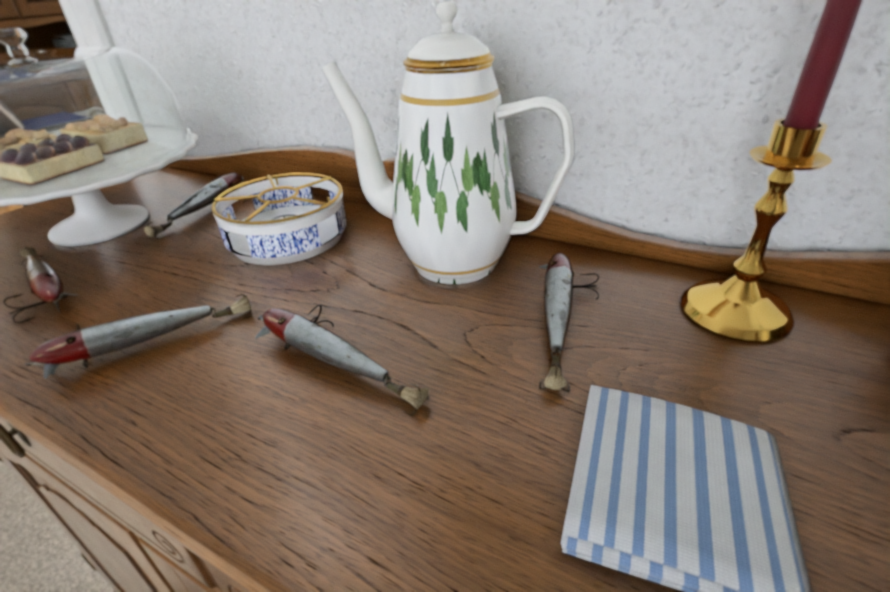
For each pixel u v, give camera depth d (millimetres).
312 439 340
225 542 281
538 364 393
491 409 355
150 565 565
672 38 436
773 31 400
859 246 447
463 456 322
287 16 621
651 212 523
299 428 349
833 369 372
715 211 492
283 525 288
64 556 1171
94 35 803
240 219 661
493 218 451
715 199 486
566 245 555
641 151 497
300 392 380
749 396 354
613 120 495
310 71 647
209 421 359
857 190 427
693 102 453
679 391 361
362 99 630
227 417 362
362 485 308
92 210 637
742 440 308
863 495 286
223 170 796
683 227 515
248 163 757
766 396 353
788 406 344
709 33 421
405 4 539
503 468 313
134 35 779
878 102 391
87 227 628
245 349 427
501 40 508
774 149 353
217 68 727
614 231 526
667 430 313
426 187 434
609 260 523
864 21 372
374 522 287
